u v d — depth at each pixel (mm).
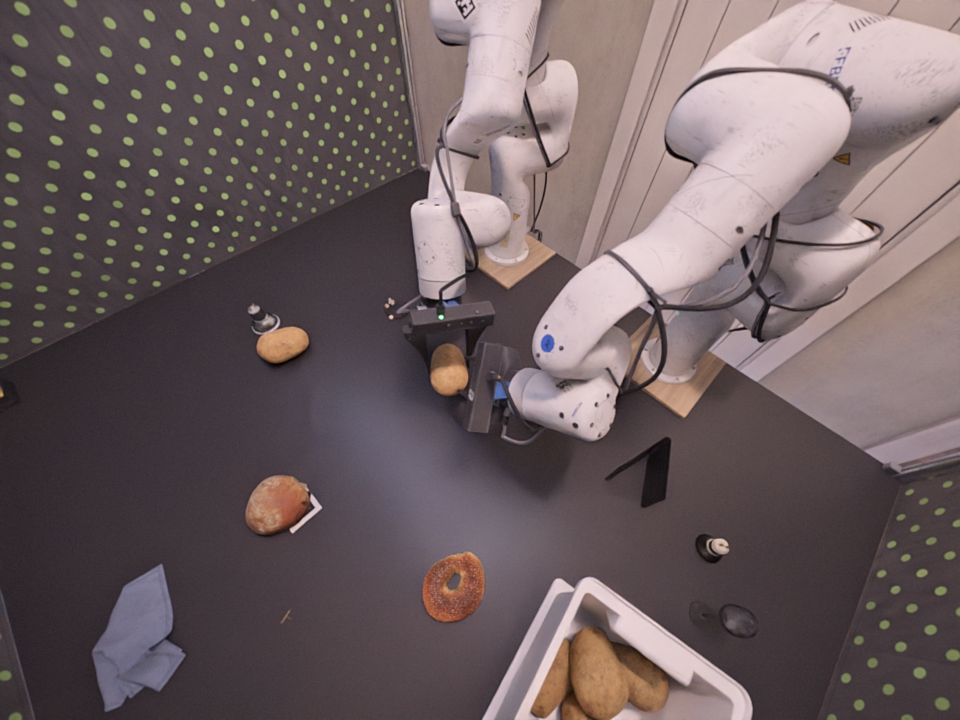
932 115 296
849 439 1229
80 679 518
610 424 440
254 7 719
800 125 276
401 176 1205
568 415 421
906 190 812
